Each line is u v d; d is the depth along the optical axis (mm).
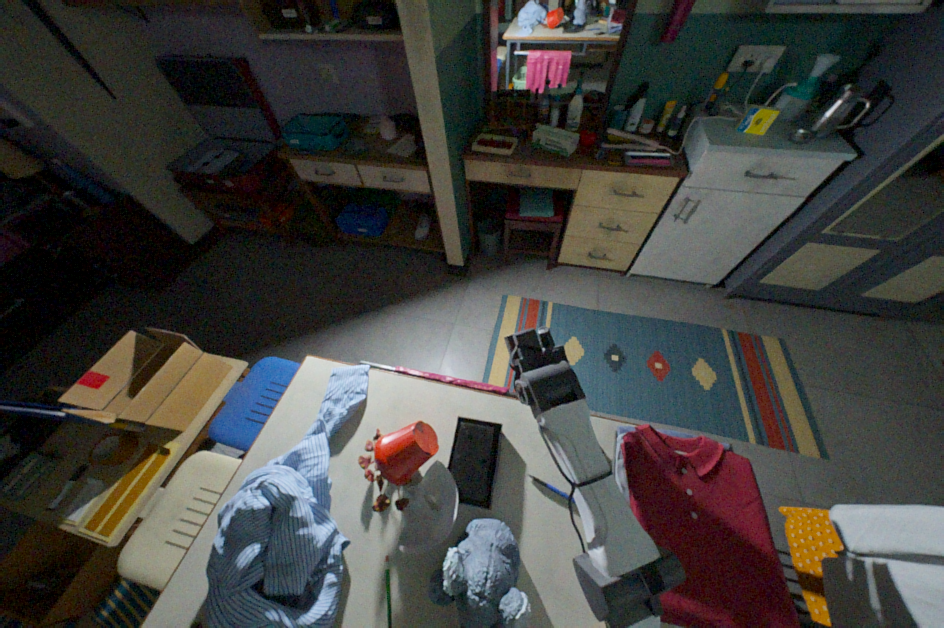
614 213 1522
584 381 1529
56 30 1375
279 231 2085
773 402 1431
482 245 1989
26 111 1399
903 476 1244
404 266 2049
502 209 2156
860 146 1107
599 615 313
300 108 1850
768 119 1139
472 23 1282
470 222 1815
